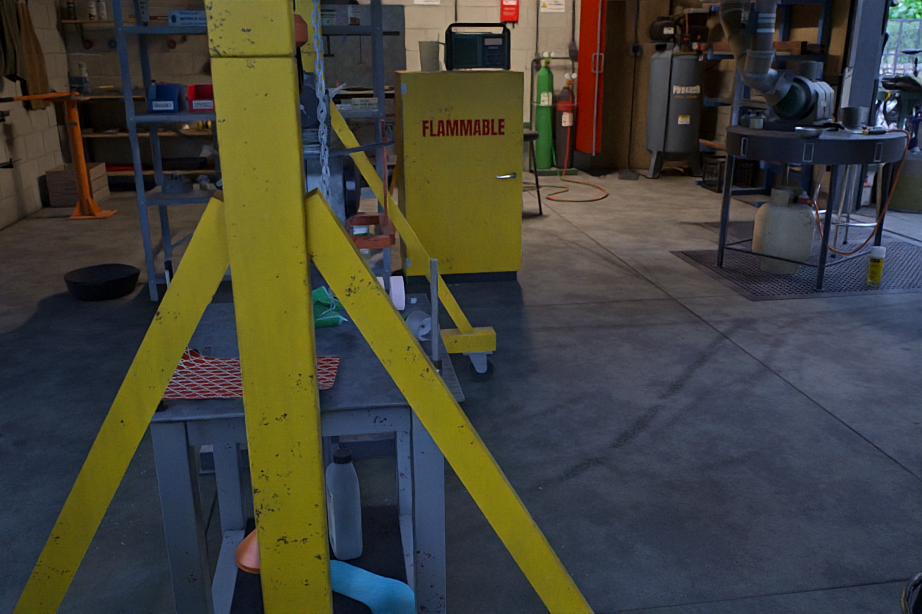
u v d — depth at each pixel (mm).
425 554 1320
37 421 2733
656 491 2272
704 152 8091
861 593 1841
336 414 1228
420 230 4131
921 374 3067
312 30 2553
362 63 7606
